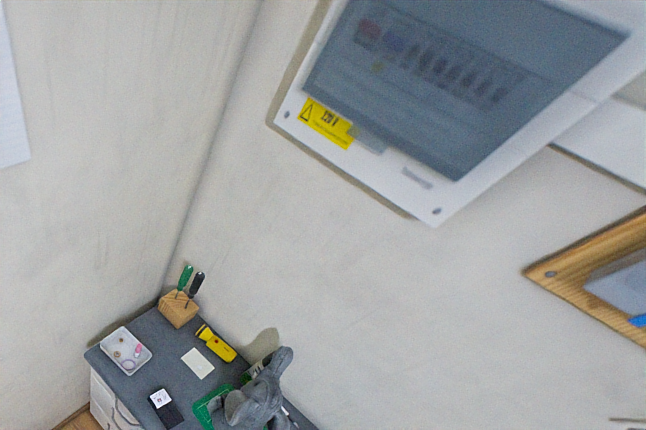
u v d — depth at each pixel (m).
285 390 0.916
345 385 0.749
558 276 0.411
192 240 0.865
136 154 0.540
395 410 0.690
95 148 0.474
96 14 0.351
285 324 0.780
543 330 0.458
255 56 0.533
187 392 0.898
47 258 0.583
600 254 0.381
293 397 0.907
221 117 0.623
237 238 0.748
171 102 0.509
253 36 0.522
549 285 0.421
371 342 0.644
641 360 0.413
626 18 0.278
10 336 0.698
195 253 0.884
